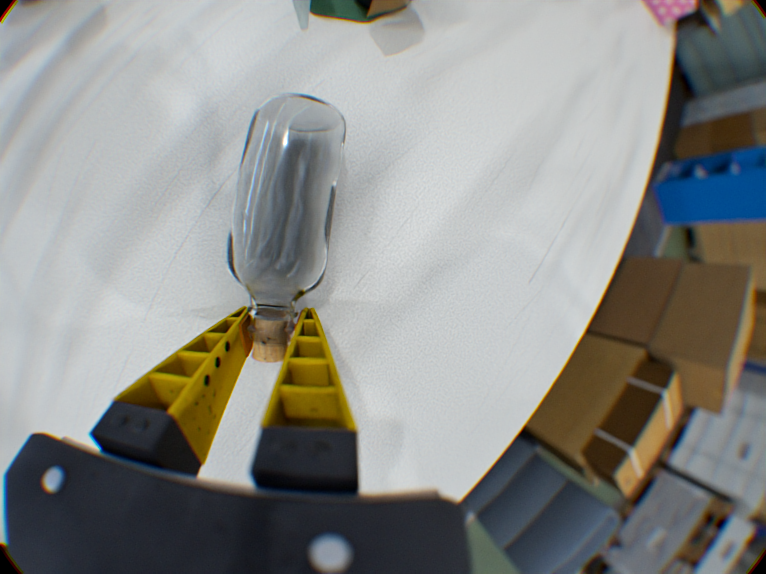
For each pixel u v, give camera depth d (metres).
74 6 0.068
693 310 0.851
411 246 0.143
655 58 0.221
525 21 0.155
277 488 0.050
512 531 0.821
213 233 0.118
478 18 0.145
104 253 0.102
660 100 0.218
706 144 1.296
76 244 0.097
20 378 0.084
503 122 0.153
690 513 1.312
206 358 0.081
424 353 0.150
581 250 0.178
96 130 0.093
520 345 0.167
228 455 0.126
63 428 0.095
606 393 0.986
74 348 0.099
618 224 0.190
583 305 0.182
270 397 0.067
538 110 0.161
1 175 0.071
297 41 0.118
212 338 0.093
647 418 0.760
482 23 0.146
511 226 0.159
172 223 0.112
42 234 0.088
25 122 0.073
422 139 0.141
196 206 0.115
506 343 0.164
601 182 0.181
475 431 0.164
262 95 0.118
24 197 0.081
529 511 0.847
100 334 0.104
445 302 0.151
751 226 1.079
